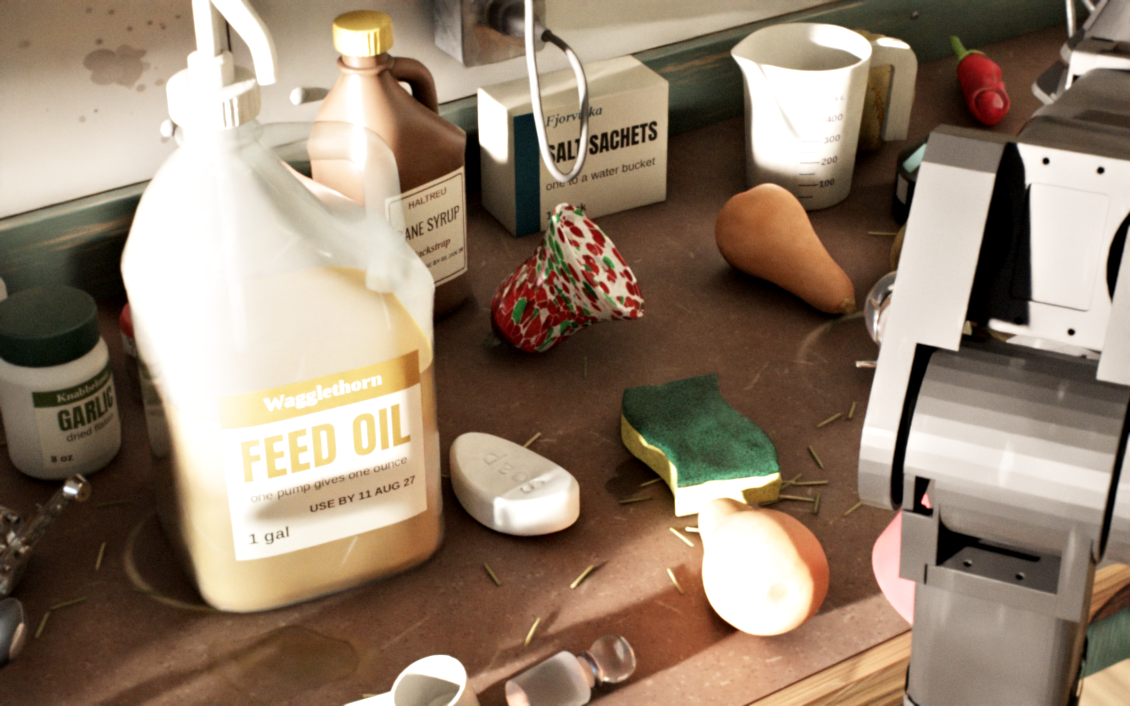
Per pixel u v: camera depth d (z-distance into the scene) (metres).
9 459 1.204
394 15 1.416
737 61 1.441
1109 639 1.193
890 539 1.003
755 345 1.314
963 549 0.597
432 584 1.095
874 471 0.578
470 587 1.092
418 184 1.275
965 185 0.569
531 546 1.124
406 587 1.093
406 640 1.053
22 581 1.100
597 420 1.237
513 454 1.159
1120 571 1.118
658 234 1.450
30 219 1.316
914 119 1.621
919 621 0.623
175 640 1.055
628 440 1.199
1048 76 1.041
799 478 1.181
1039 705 0.626
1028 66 1.714
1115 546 0.559
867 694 1.033
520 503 1.113
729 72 1.599
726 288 1.380
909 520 0.583
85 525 1.145
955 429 0.563
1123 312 0.551
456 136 1.287
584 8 1.507
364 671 1.032
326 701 1.012
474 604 1.079
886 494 0.583
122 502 1.163
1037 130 0.618
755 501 1.155
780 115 1.436
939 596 0.609
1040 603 0.586
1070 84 0.753
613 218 1.473
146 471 1.192
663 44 1.567
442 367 1.292
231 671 1.033
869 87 1.503
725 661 1.037
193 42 1.337
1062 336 0.583
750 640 1.052
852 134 1.459
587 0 1.505
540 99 1.294
